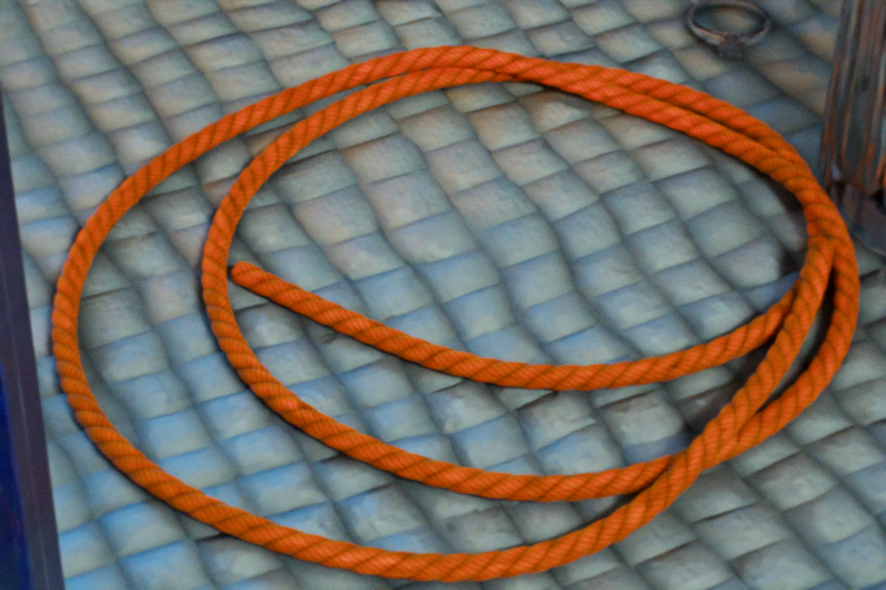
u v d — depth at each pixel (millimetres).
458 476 421
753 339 449
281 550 407
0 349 303
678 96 516
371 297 467
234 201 484
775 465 429
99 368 449
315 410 434
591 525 411
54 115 517
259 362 445
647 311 462
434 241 480
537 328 458
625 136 509
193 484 423
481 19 545
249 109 510
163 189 496
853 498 421
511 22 545
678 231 482
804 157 503
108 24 542
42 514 328
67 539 412
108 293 467
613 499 423
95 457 429
